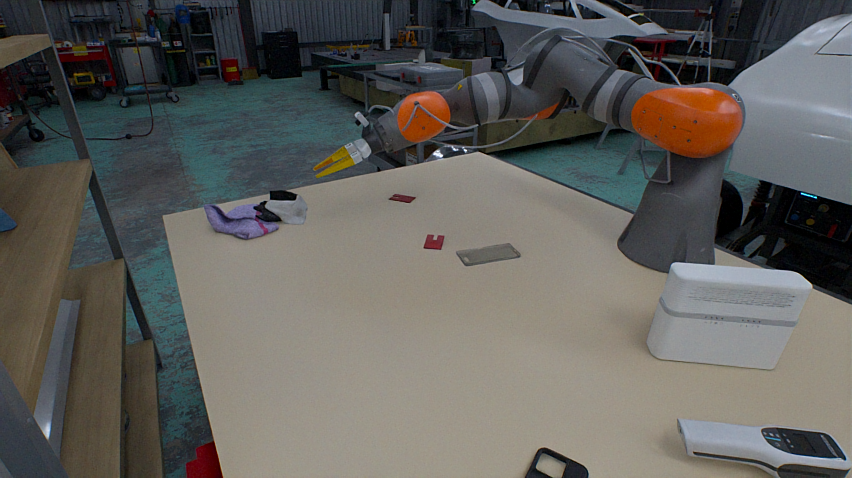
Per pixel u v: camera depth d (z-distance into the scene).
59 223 0.999
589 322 0.937
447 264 1.149
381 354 0.854
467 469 0.640
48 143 4.882
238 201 1.521
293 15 9.190
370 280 1.084
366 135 1.190
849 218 1.627
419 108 1.156
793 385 0.773
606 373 0.806
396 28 10.395
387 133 1.168
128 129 5.401
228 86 8.220
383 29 7.733
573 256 1.183
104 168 4.094
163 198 3.440
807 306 0.979
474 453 0.664
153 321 2.095
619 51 5.779
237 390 0.774
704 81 7.113
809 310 0.965
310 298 1.018
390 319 0.950
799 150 1.469
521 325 0.930
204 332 0.912
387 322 0.941
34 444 0.533
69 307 1.321
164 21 8.118
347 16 9.732
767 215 1.863
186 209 3.251
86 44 7.507
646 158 4.295
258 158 4.324
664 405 0.740
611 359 0.838
